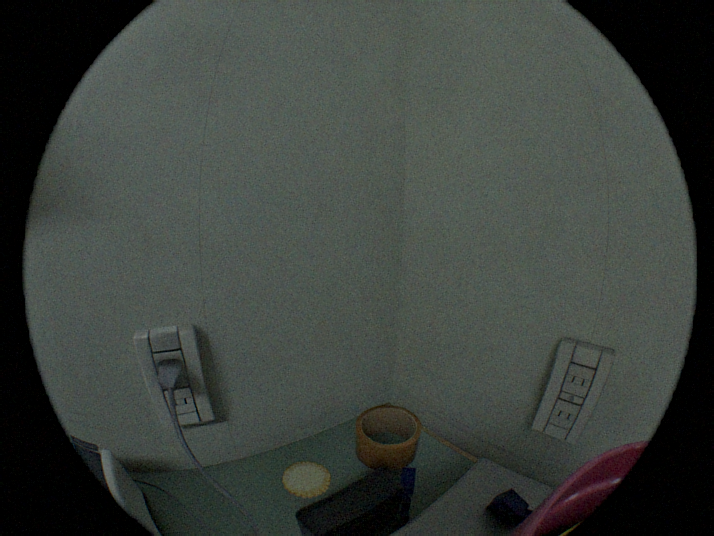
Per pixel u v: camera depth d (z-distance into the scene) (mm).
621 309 178
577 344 208
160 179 211
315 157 314
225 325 276
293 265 320
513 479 174
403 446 284
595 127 175
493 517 134
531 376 265
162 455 225
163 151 206
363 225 376
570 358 210
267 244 296
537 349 261
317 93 298
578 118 190
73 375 148
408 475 255
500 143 277
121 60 126
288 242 311
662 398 90
